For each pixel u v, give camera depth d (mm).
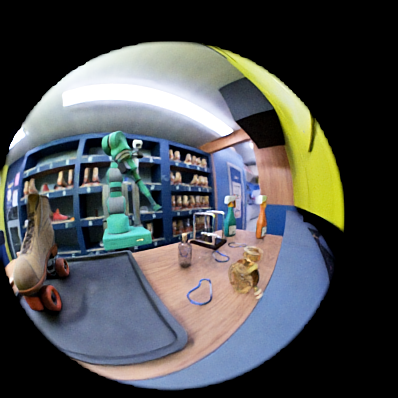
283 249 140
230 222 531
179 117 1175
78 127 843
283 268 90
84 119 751
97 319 99
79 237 997
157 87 582
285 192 871
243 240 460
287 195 849
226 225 543
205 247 437
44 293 55
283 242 168
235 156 2594
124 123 1168
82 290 161
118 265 308
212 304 154
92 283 198
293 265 82
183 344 67
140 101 781
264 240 404
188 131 1555
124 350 53
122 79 356
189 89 614
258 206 6040
